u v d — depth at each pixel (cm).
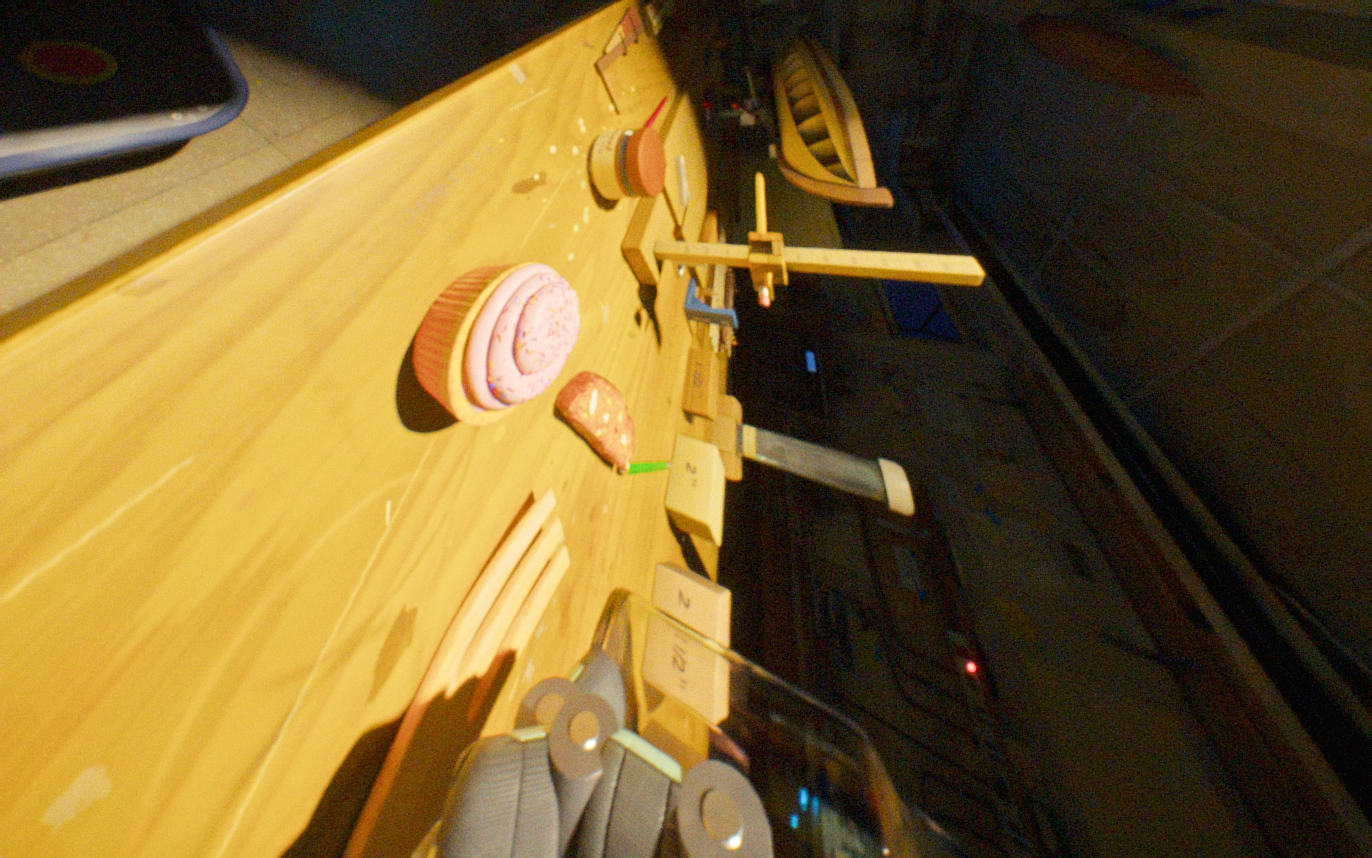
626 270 29.2
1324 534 89.5
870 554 131.1
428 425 12.5
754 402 154.2
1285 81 73.6
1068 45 108.1
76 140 31.0
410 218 12.6
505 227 16.9
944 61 222.0
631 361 28.3
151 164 47.7
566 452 19.4
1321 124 69.4
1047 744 96.4
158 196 47.9
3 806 5.6
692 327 46.4
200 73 38.2
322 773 9.0
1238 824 83.0
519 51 22.2
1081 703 99.4
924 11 201.4
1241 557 86.9
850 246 250.4
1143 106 121.0
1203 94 81.6
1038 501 131.5
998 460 143.1
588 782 7.8
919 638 114.1
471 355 10.8
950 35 215.3
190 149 51.0
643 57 39.1
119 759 6.5
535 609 15.1
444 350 11.3
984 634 112.6
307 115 64.3
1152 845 83.7
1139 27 100.7
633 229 29.7
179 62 36.9
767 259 24.5
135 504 6.9
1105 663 103.1
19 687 5.8
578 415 18.6
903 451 153.8
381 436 11.0
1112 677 101.2
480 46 105.6
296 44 63.9
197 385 7.8
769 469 122.8
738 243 86.5
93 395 6.6
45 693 5.9
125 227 45.3
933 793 94.4
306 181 10.0
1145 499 102.9
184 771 7.1
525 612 14.7
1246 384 101.8
